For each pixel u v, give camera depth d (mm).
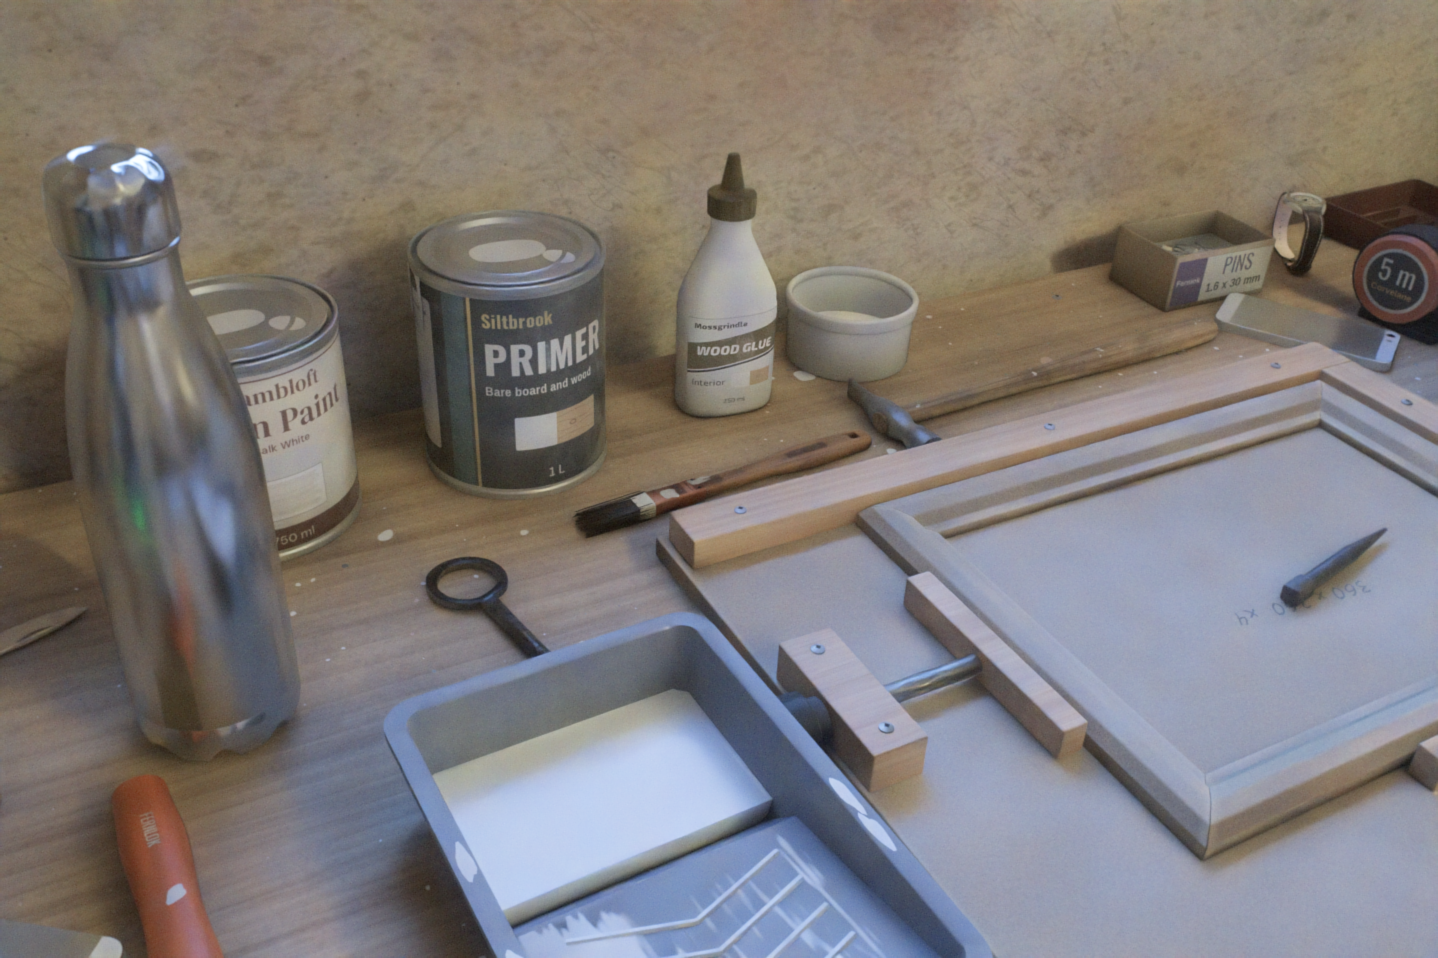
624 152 847
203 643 535
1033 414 863
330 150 757
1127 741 575
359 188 777
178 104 707
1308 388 850
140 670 544
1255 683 632
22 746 581
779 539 707
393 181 784
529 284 692
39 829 543
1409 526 750
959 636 630
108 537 507
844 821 507
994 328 966
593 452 774
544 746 572
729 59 849
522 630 647
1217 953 502
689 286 799
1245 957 501
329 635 651
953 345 940
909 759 563
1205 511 754
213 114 717
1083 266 1103
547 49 788
